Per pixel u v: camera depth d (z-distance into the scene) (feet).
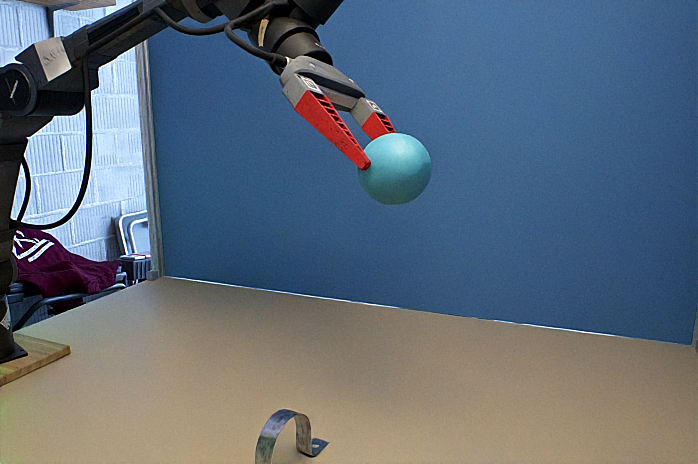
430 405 2.091
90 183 7.594
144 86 3.476
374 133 1.607
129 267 7.218
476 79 2.752
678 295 2.597
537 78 2.641
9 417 1.977
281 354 2.551
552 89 2.625
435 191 2.956
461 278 3.002
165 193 3.669
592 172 2.634
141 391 2.192
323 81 1.525
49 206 6.993
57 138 7.017
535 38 2.606
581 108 2.594
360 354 2.552
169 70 3.452
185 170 3.565
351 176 3.125
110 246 8.048
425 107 2.881
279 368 2.407
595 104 2.566
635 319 2.697
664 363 2.426
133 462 1.729
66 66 1.866
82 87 2.016
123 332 2.804
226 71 3.294
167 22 1.654
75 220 7.408
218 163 3.455
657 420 1.960
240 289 3.527
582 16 2.508
